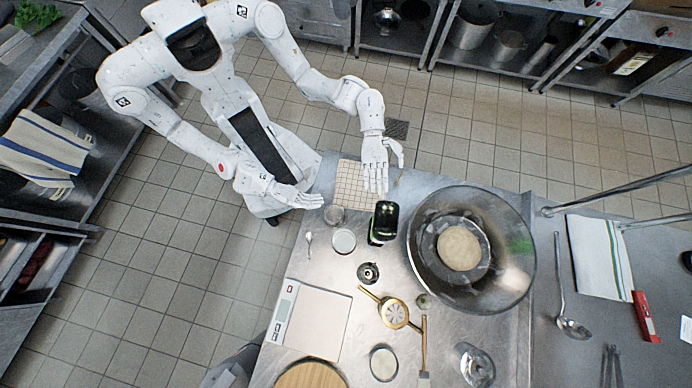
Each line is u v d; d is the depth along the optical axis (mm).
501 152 1918
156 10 558
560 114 2027
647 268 827
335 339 733
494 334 767
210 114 924
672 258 836
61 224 1473
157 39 626
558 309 788
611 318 778
